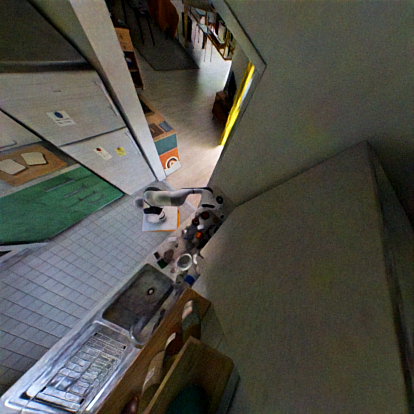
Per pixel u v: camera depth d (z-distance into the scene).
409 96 0.185
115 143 0.971
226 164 0.577
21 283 1.111
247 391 0.099
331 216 0.164
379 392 0.061
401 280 0.098
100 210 1.498
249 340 0.127
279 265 0.170
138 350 0.813
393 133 0.219
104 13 0.496
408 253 0.154
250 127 0.371
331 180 0.224
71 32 0.548
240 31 0.238
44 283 1.173
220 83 3.350
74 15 0.464
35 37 0.526
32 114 0.569
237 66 2.082
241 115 0.359
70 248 1.306
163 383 0.270
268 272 0.176
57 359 0.657
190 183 2.197
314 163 0.337
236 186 0.667
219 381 0.317
